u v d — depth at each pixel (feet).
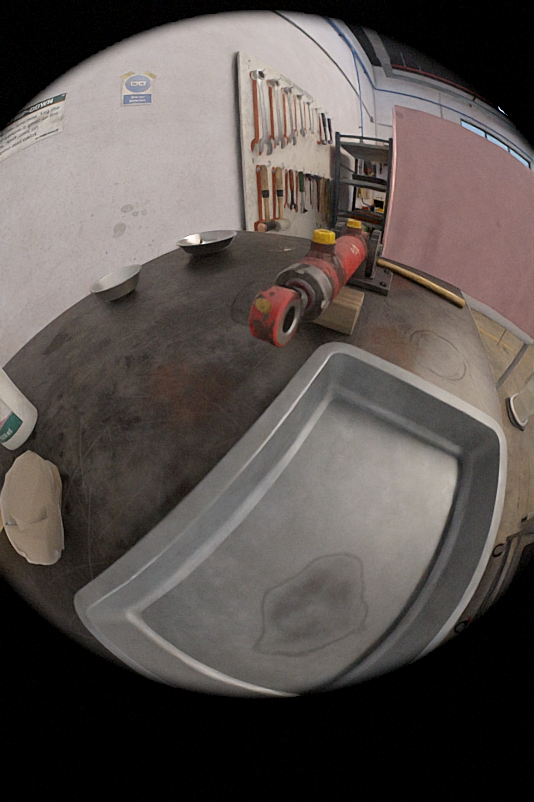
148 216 1.497
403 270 1.172
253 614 0.177
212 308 0.908
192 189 1.709
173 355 0.701
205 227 2.107
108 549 0.248
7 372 0.649
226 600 0.202
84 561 0.197
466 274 2.322
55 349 0.768
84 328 0.882
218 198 2.037
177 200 1.648
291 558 0.272
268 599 0.205
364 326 0.784
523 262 1.246
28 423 0.412
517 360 2.110
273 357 0.678
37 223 0.684
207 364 0.665
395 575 0.196
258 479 0.377
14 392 0.371
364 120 4.578
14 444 0.342
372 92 4.051
